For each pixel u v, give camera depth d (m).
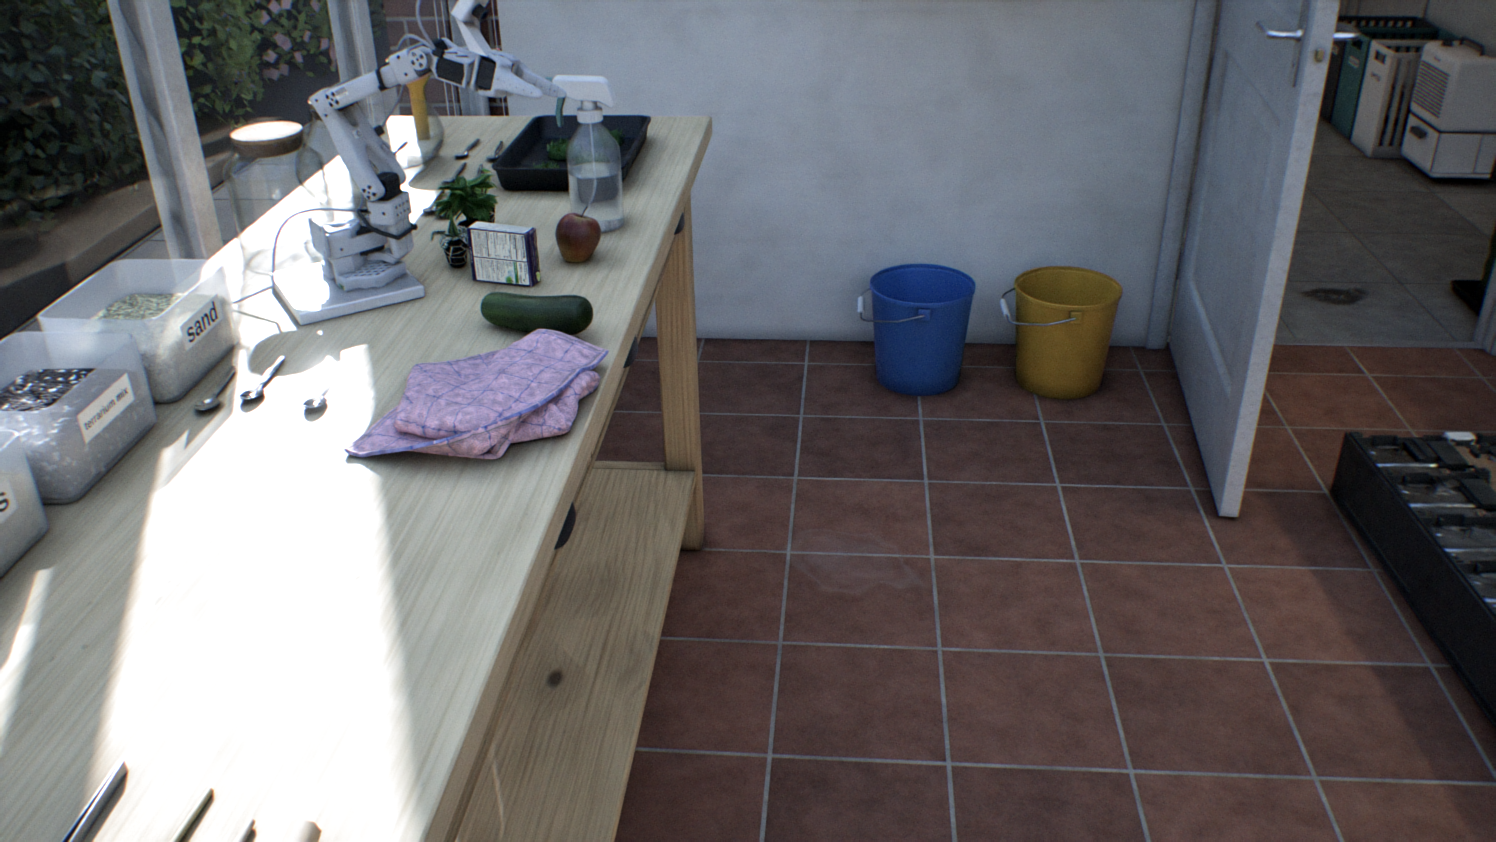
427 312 1.513
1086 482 2.826
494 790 1.762
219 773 0.835
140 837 0.786
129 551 1.072
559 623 2.096
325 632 0.968
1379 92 4.838
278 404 1.309
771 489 2.831
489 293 1.459
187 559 1.060
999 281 3.390
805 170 3.288
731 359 3.428
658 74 3.200
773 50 3.144
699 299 3.497
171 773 0.835
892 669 2.275
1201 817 1.943
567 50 3.190
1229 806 1.961
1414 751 2.054
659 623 2.090
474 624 0.973
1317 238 4.149
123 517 1.121
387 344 1.435
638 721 1.884
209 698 0.902
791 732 2.137
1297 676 2.228
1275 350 3.404
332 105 1.464
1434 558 2.301
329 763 0.842
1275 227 2.359
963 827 1.940
